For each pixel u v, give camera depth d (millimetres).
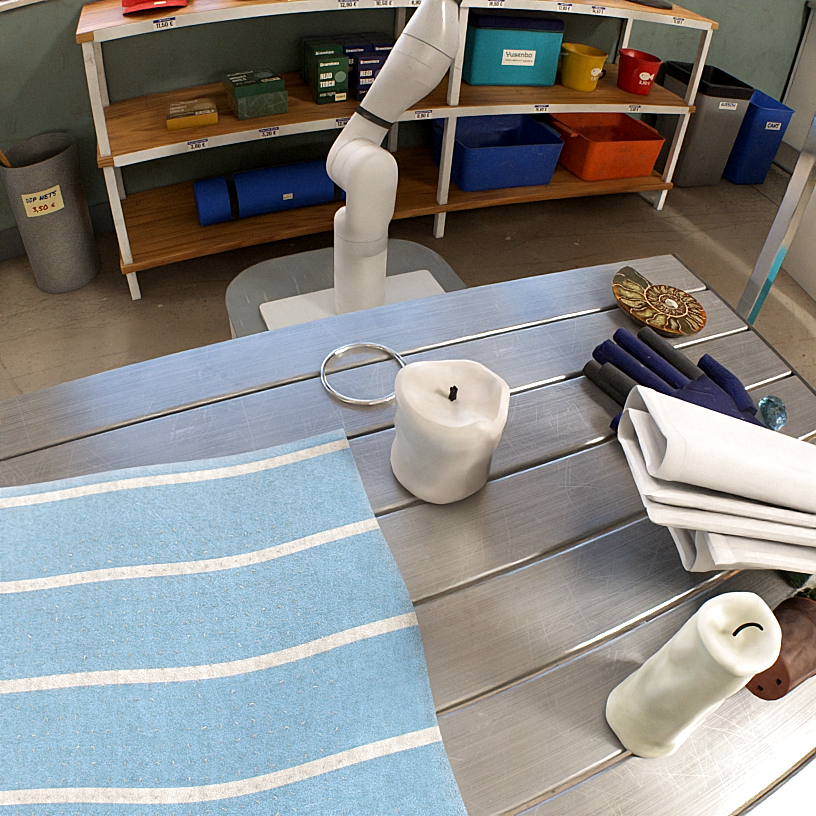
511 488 444
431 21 838
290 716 324
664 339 532
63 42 1411
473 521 424
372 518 415
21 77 1422
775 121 2292
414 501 435
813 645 312
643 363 519
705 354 523
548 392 511
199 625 356
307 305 1189
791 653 308
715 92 2065
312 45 1578
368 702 332
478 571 399
